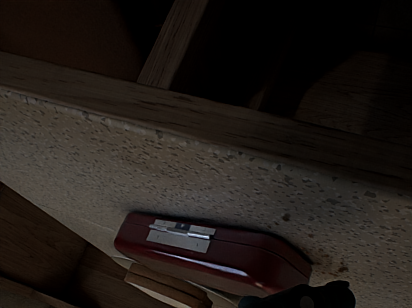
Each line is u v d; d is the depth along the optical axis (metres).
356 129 1.054
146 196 0.313
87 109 0.219
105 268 1.555
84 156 0.281
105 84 0.221
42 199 0.491
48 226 1.358
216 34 0.990
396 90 1.058
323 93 1.097
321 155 0.186
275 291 0.280
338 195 0.191
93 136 0.241
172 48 0.584
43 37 0.760
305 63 1.130
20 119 0.261
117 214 0.410
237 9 1.054
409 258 0.229
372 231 0.214
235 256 0.282
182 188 0.265
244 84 1.131
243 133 0.197
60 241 1.440
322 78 1.108
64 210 0.502
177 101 0.209
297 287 0.181
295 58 1.140
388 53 1.120
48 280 1.449
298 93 1.112
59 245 1.442
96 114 0.218
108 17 0.637
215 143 0.199
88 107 0.219
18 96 0.232
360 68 1.093
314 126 0.191
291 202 0.219
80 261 1.584
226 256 0.286
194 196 0.270
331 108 1.082
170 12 0.601
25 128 0.274
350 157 0.183
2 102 0.246
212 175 0.227
